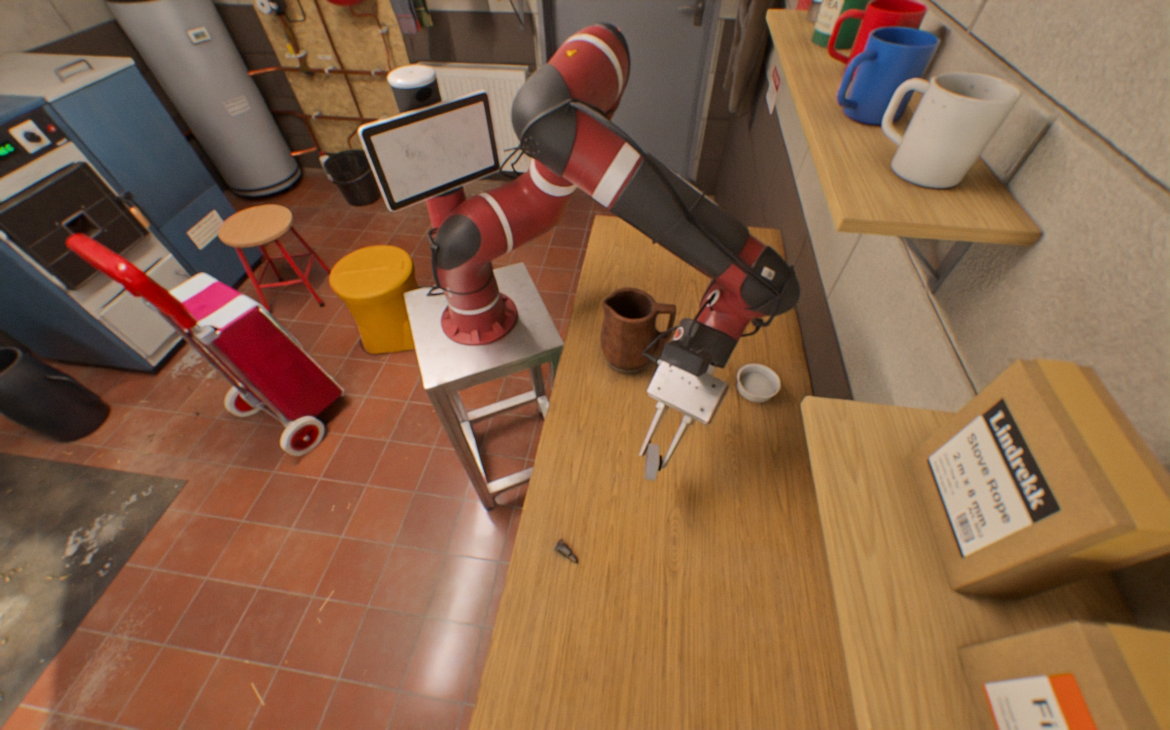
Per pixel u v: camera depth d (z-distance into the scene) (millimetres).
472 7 2484
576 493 875
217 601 1537
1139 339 370
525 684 685
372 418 1996
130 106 1914
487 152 946
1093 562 288
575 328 1154
